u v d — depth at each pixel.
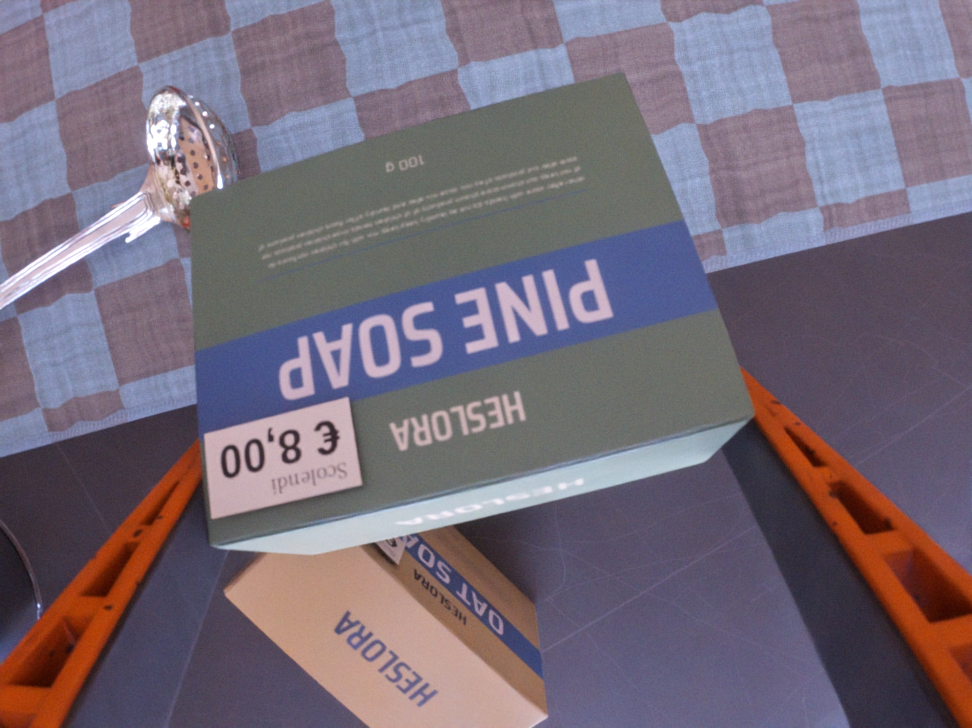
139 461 0.197
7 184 0.187
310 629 0.140
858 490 0.073
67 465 0.198
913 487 0.195
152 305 0.190
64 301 0.190
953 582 0.057
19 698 0.054
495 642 0.153
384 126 0.184
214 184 0.184
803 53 0.180
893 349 0.190
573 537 0.198
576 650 0.202
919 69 0.179
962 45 0.178
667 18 0.180
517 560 0.199
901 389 0.191
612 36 0.180
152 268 0.189
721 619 0.200
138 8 0.180
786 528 0.079
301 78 0.183
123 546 0.077
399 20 0.181
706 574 0.198
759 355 0.191
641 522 0.197
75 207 0.187
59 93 0.183
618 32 0.180
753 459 0.089
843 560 0.064
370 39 0.181
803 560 0.074
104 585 0.073
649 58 0.181
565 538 0.198
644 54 0.181
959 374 0.191
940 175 0.183
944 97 0.180
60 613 0.065
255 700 0.205
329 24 0.181
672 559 0.198
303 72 0.183
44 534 0.200
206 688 0.205
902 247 0.187
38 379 0.193
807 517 0.072
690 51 0.181
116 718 0.060
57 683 0.056
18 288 0.179
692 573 0.198
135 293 0.190
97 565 0.073
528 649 0.165
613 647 0.201
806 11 0.178
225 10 0.181
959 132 0.181
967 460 0.194
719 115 0.182
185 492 0.087
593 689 0.203
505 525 0.197
